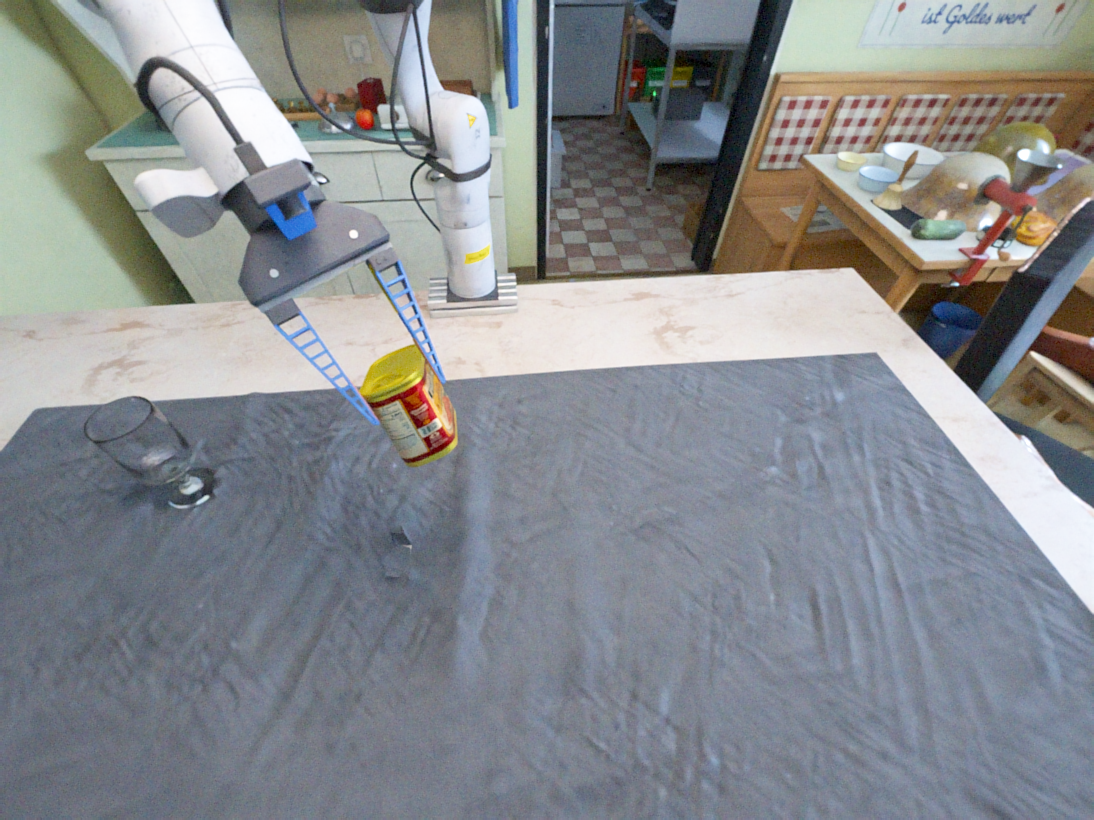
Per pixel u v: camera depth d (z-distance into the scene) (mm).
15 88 1463
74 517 644
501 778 461
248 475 691
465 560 597
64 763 464
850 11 1747
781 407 787
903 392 812
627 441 737
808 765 469
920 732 487
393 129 611
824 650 539
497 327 922
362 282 1903
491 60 1650
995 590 585
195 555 609
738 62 3944
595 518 649
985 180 1207
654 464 709
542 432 748
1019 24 1819
